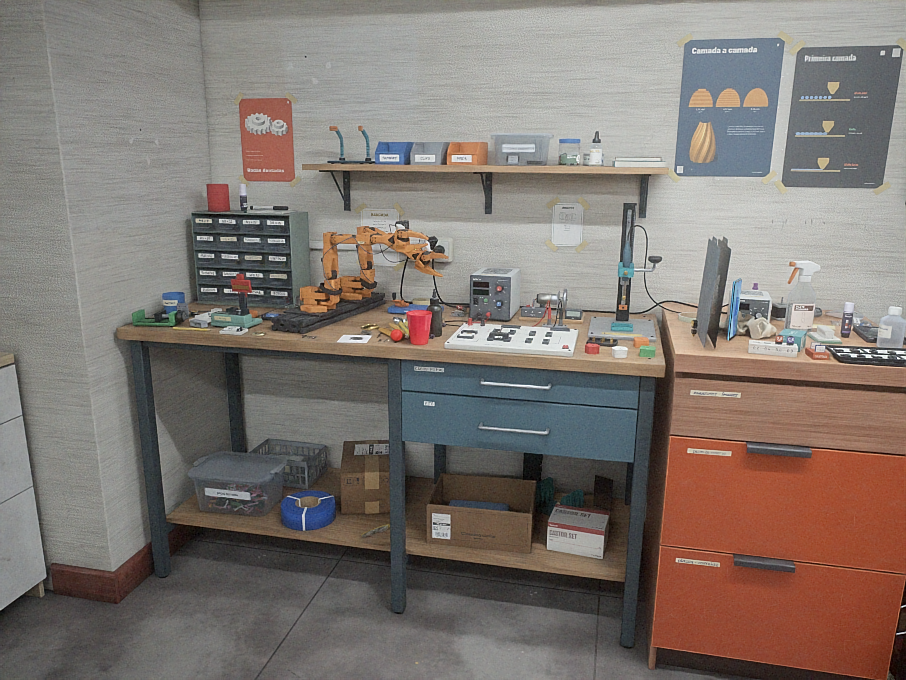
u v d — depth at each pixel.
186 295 2.680
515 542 2.330
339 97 2.608
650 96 2.375
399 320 2.343
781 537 1.897
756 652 1.991
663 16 2.310
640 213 2.462
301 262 2.618
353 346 2.113
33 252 2.141
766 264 2.421
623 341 2.161
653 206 2.457
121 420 2.367
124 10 2.256
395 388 2.148
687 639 2.029
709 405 1.855
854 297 2.385
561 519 2.346
